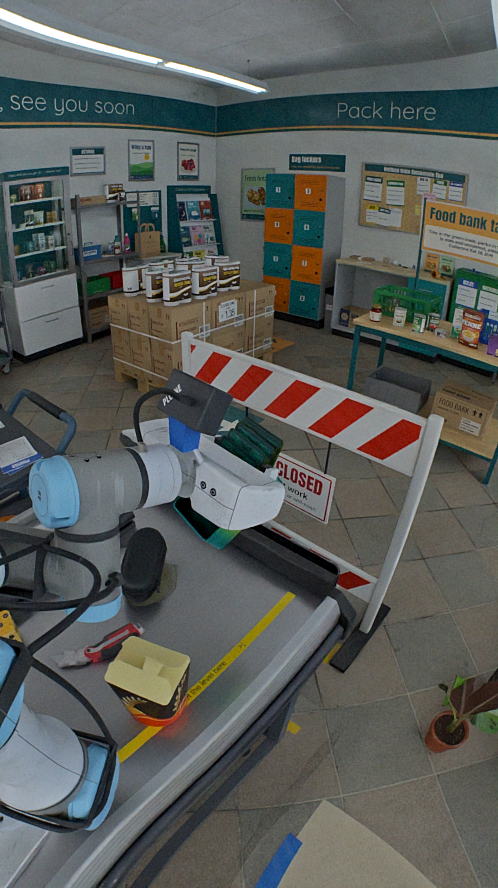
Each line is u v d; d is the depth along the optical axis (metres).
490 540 1.983
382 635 1.558
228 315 3.252
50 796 0.258
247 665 0.624
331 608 0.698
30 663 0.214
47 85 3.092
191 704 0.562
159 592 0.697
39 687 0.560
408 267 4.225
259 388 1.410
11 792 0.251
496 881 0.815
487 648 1.440
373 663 1.450
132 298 3.126
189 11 2.423
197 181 5.139
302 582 0.758
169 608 0.718
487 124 2.982
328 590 0.722
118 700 0.559
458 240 2.399
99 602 0.374
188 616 0.705
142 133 4.186
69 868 0.342
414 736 1.168
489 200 3.341
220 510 0.420
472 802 0.954
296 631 0.679
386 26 2.517
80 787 0.284
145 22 2.562
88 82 3.380
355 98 3.644
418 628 1.572
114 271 4.707
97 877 0.352
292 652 0.623
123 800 0.423
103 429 2.913
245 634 0.675
